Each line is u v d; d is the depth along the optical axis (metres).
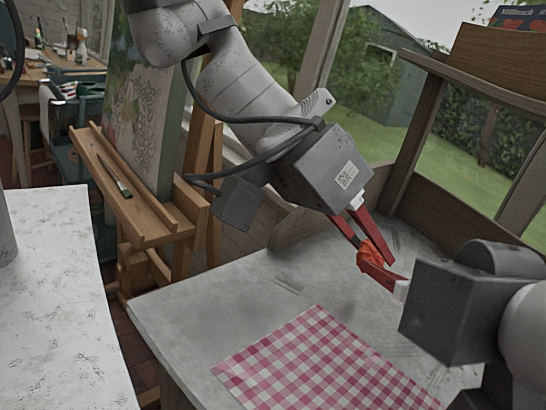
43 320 0.398
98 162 0.754
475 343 0.175
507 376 0.180
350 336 0.370
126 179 0.723
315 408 0.275
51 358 0.357
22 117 1.477
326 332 0.368
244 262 0.442
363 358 0.343
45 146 1.839
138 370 1.086
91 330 0.416
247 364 0.305
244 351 0.318
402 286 0.242
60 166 1.182
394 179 0.637
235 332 0.339
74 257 0.524
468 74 0.392
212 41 0.327
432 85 0.532
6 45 1.339
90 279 0.497
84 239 0.572
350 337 0.368
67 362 0.361
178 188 0.668
